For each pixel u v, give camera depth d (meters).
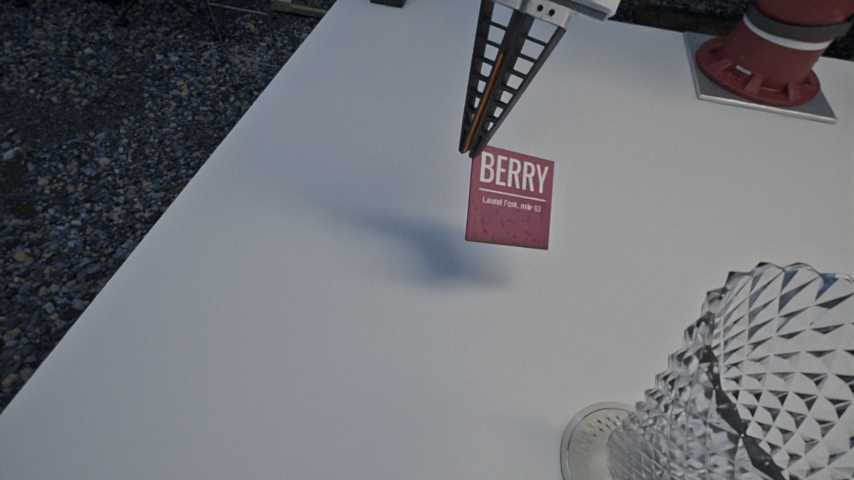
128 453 0.366
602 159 0.629
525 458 0.383
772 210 0.588
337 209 0.541
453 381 0.420
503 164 0.397
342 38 0.782
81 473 0.355
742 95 0.729
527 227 0.409
